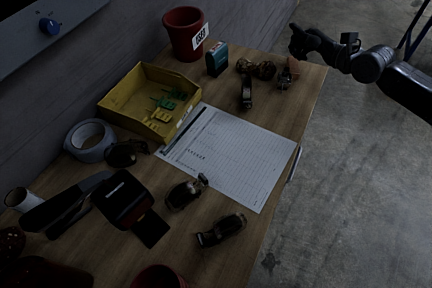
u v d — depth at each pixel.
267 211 0.525
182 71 0.800
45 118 0.580
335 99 1.933
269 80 0.753
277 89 0.729
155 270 0.414
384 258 1.288
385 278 1.238
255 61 0.807
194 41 0.745
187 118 0.685
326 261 1.296
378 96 1.924
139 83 0.755
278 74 0.701
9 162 0.540
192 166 0.597
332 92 1.977
